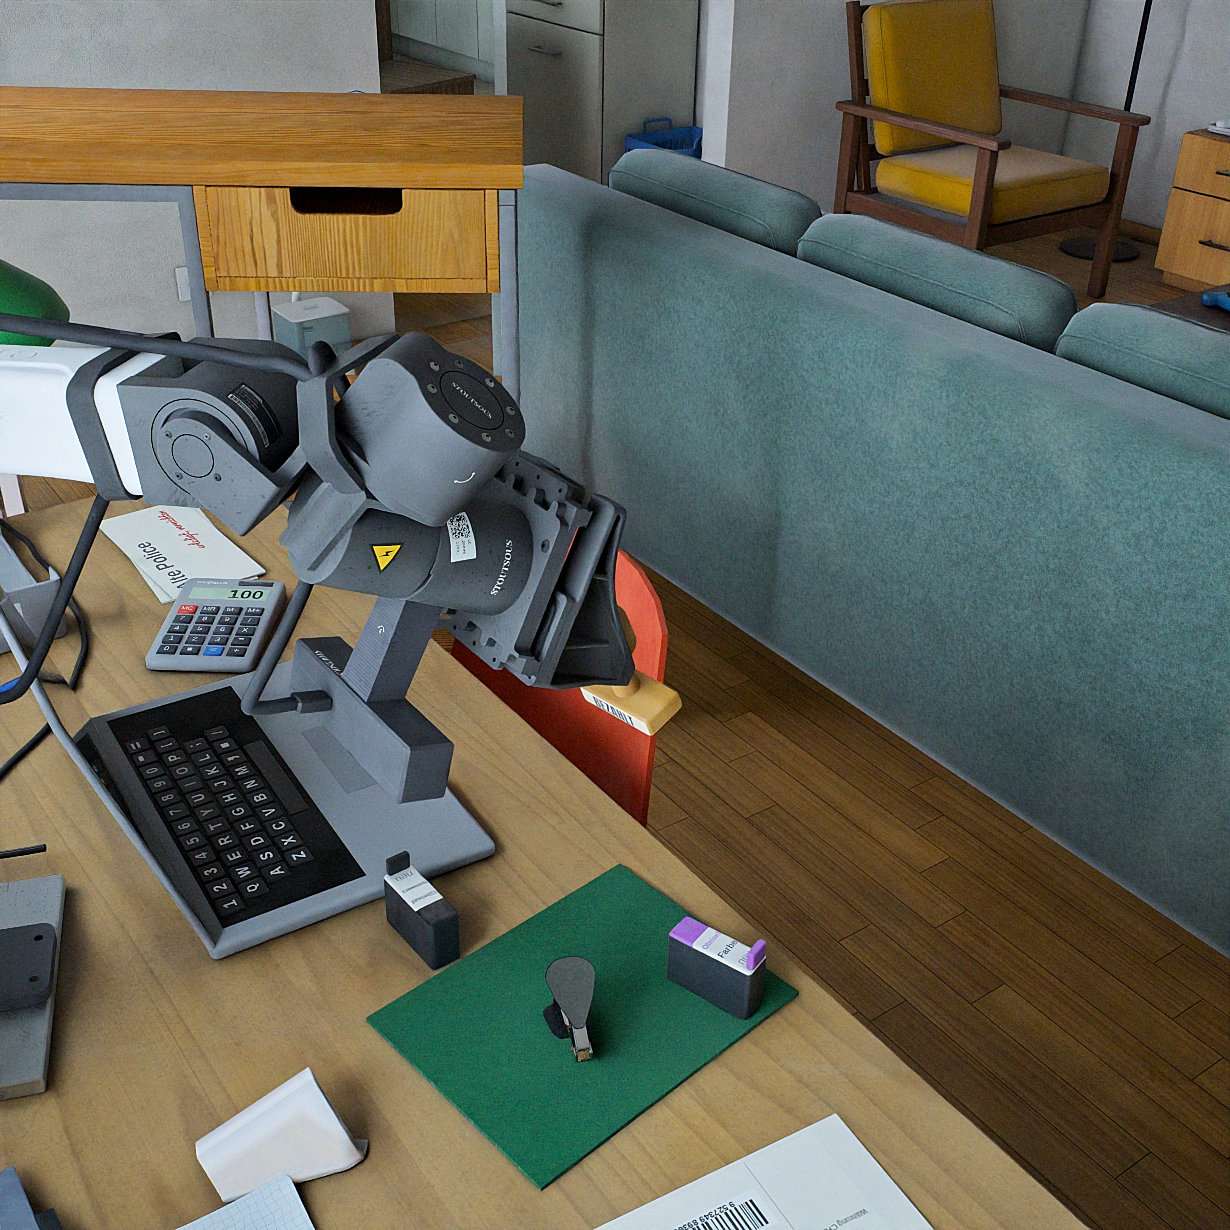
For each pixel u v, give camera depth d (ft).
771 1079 3.046
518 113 7.672
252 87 11.813
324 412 1.985
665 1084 3.013
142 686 4.285
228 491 2.058
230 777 3.823
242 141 6.945
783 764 8.092
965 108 15.354
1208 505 5.624
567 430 9.447
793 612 7.993
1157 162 17.046
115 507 5.305
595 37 15.170
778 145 15.330
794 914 7.028
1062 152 18.073
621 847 3.690
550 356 9.361
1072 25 17.191
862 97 14.972
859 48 14.819
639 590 4.540
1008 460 6.395
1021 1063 6.249
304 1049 3.090
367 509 2.083
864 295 7.258
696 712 8.522
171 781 3.803
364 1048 3.095
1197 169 15.119
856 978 6.664
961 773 7.260
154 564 4.904
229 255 6.818
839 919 7.005
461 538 2.195
